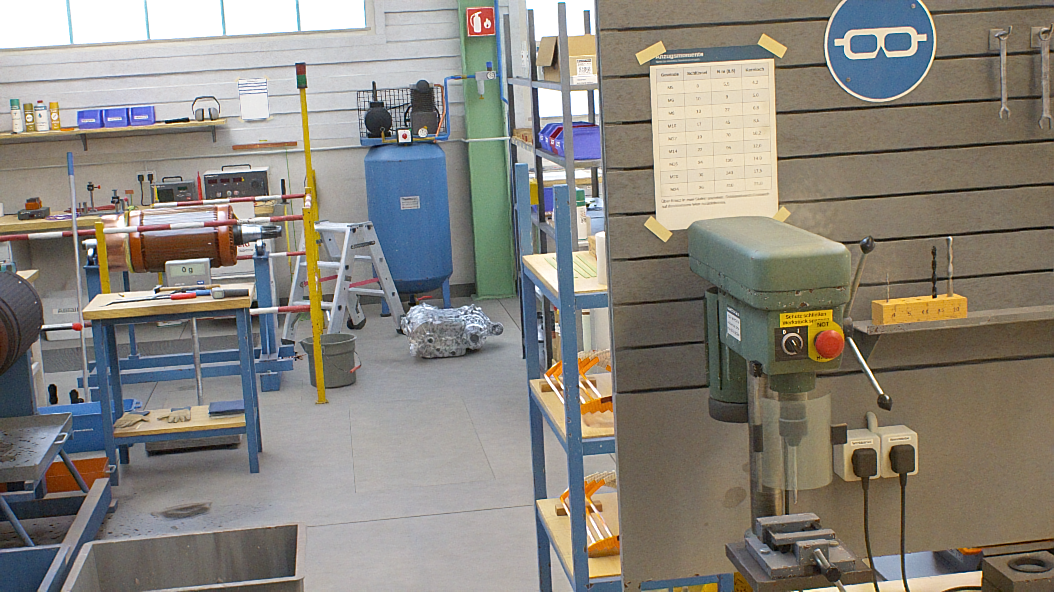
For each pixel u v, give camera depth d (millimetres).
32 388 5882
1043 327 2578
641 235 2451
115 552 4001
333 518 5892
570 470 3559
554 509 4189
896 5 2444
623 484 2517
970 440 2593
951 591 2550
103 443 7130
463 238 10855
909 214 2509
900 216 2508
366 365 8734
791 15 2424
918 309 2455
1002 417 2595
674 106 2421
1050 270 2592
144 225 8079
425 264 10153
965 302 2468
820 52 2441
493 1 10513
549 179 10032
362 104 10594
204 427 6534
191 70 10390
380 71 10591
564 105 6478
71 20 10287
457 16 10602
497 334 9085
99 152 10395
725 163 2449
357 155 10649
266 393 8154
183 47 10353
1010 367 2581
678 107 2422
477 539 5544
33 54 10266
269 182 10280
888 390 2556
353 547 5533
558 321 7442
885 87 2465
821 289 2020
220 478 6546
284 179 10006
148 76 10374
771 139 2453
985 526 2625
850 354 2536
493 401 7676
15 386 5845
